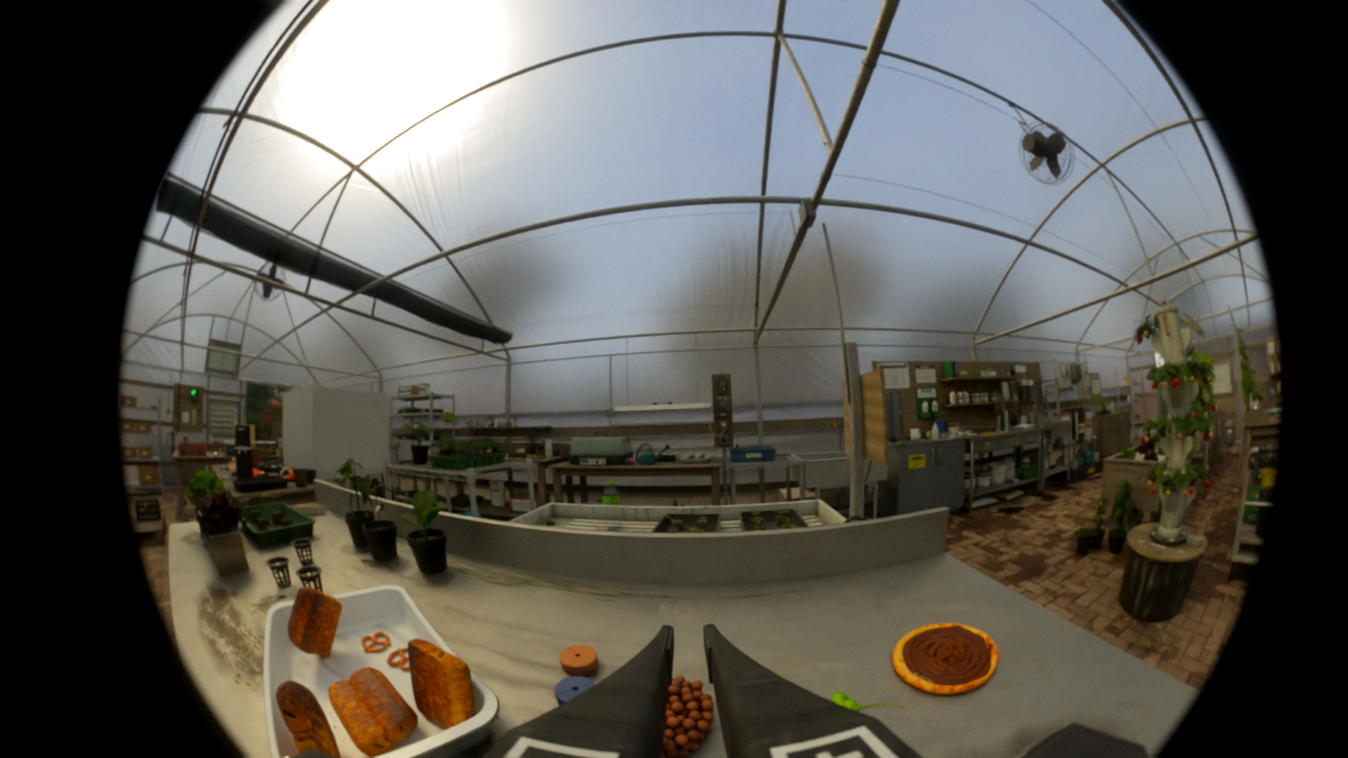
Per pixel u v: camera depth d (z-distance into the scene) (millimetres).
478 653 279
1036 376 3153
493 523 581
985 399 3028
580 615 423
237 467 513
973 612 300
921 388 3265
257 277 572
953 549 1974
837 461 2629
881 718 182
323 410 1554
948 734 128
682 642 366
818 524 1220
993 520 2283
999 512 2424
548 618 402
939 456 2736
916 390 3268
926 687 197
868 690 228
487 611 387
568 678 255
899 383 3296
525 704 214
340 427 1738
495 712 157
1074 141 757
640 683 58
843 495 3179
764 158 1856
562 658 290
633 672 65
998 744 86
